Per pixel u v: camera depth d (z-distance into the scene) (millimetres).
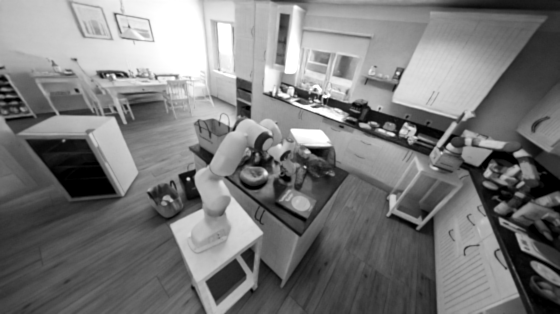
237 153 724
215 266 820
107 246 1580
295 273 1628
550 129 1620
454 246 1653
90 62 3516
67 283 1328
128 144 2899
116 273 1425
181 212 1984
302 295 1491
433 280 1768
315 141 2178
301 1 3025
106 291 1323
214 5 4383
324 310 1427
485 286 1156
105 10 3383
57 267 1400
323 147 2127
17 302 1206
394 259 1896
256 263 1166
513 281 990
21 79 2993
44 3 2861
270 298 1440
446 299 1412
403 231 2238
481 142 1622
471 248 1441
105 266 1453
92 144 1628
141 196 2083
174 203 1856
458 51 1949
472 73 1946
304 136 2253
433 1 2015
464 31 1871
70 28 3159
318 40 3152
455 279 1431
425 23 2276
